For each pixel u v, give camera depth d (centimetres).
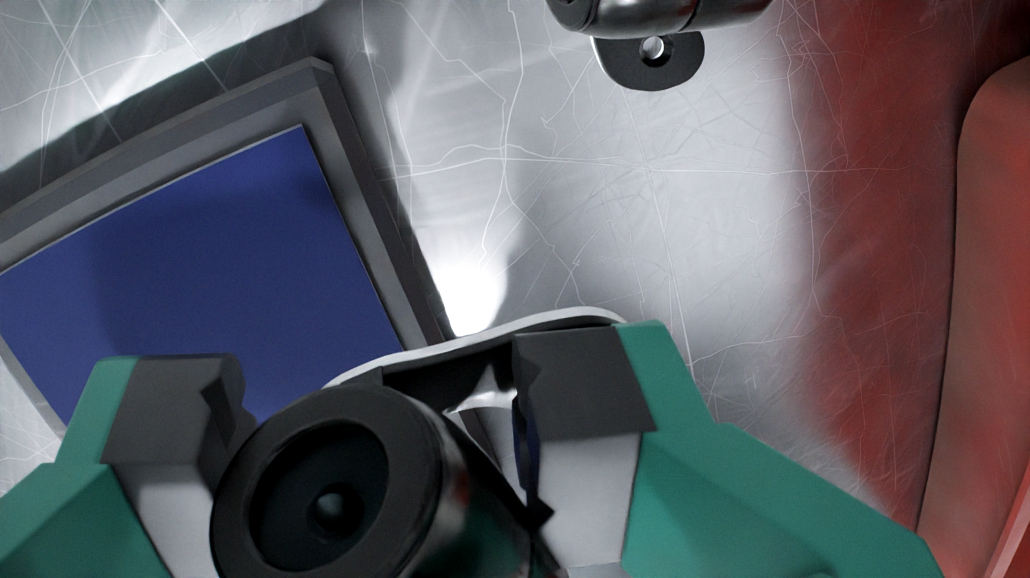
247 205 10.4
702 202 14.4
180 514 5.6
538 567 5.9
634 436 5.7
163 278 10.6
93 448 5.2
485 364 7.5
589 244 14.2
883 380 19.5
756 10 9.1
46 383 10.8
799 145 14.4
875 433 20.9
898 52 13.8
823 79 13.7
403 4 10.9
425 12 11.0
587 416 5.8
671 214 14.4
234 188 10.3
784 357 17.6
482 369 7.6
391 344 12.4
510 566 5.4
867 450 21.3
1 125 9.6
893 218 16.3
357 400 5.7
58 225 9.7
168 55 10.1
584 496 6.0
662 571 6.0
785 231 15.4
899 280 17.5
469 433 14.2
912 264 17.4
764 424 18.7
